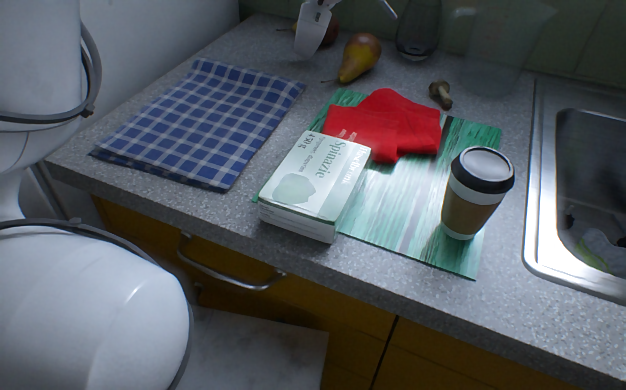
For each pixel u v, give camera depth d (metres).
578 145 0.767
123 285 0.220
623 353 0.406
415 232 0.505
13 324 0.197
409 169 0.590
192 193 0.541
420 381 0.628
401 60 0.841
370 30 0.921
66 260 0.223
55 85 0.205
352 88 0.752
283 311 0.664
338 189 0.495
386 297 0.455
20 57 0.185
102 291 0.213
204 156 0.585
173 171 0.559
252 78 0.729
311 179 0.506
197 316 0.612
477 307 0.436
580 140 0.760
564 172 0.807
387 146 0.594
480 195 0.431
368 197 0.546
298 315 0.652
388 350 0.608
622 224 0.792
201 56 0.818
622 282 0.464
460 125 0.676
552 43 0.791
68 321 0.201
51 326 0.199
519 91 0.769
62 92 0.211
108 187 0.553
